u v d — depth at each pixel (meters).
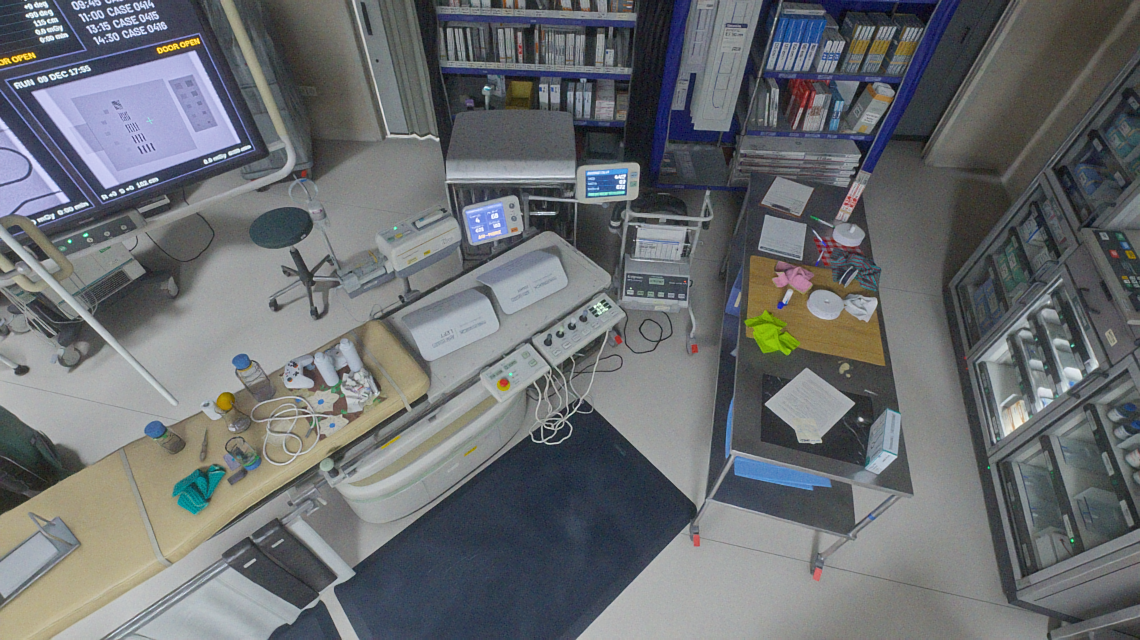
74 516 1.689
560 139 3.047
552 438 2.831
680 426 2.903
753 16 3.256
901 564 2.437
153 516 1.693
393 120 4.744
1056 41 3.878
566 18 3.264
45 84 1.609
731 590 2.354
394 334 2.303
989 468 2.638
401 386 2.035
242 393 2.004
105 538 1.645
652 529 2.517
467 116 3.212
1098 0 3.668
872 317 2.297
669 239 3.013
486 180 2.924
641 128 3.721
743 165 4.011
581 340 2.310
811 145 3.963
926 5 3.371
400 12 4.068
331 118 4.700
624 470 2.714
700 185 4.106
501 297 2.371
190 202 4.185
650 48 3.307
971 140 4.491
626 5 3.218
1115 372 2.036
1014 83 4.119
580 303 2.468
